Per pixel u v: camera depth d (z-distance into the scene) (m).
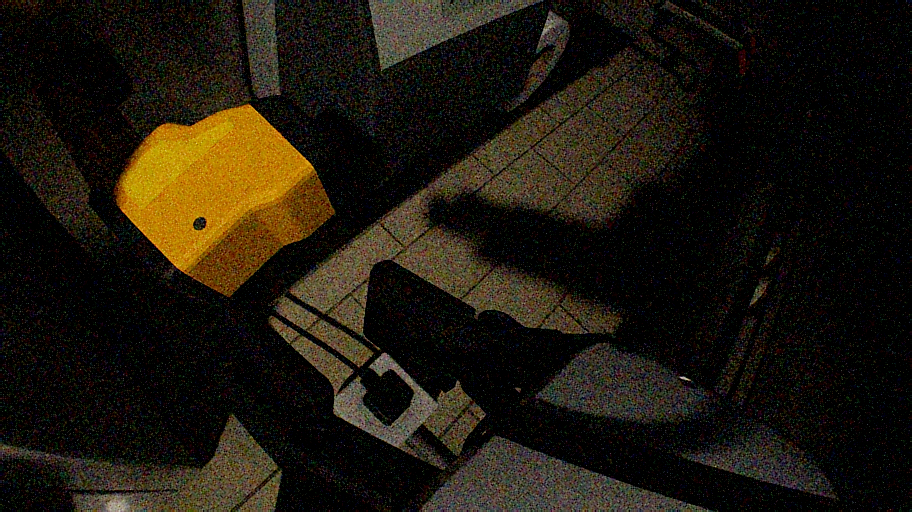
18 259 0.279
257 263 0.220
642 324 0.628
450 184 0.667
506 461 0.078
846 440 0.360
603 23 0.994
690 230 0.744
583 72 0.861
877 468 0.582
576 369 0.109
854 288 0.529
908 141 1.098
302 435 0.084
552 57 0.587
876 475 0.575
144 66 0.262
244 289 0.468
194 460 0.397
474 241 0.630
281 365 0.097
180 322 0.471
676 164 0.821
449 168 0.663
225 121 0.192
